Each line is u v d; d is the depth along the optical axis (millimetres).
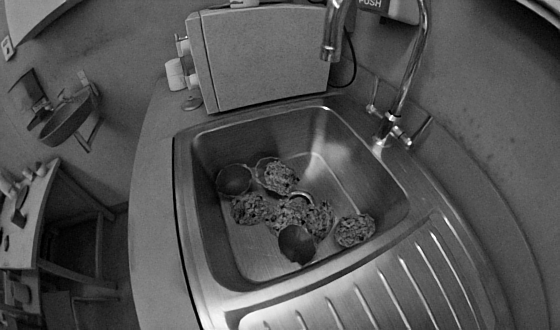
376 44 387
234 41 328
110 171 902
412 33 278
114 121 715
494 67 147
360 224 388
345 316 191
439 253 234
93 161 789
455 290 181
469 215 256
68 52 349
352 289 217
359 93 503
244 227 447
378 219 399
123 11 389
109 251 955
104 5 318
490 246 198
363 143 402
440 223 267
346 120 450
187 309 189
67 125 347
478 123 219
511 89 131
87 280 558
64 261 768
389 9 224
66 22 250
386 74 403
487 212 212
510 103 142
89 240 970
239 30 313
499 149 186
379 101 441
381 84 412
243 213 448
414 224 270
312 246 355
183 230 266
